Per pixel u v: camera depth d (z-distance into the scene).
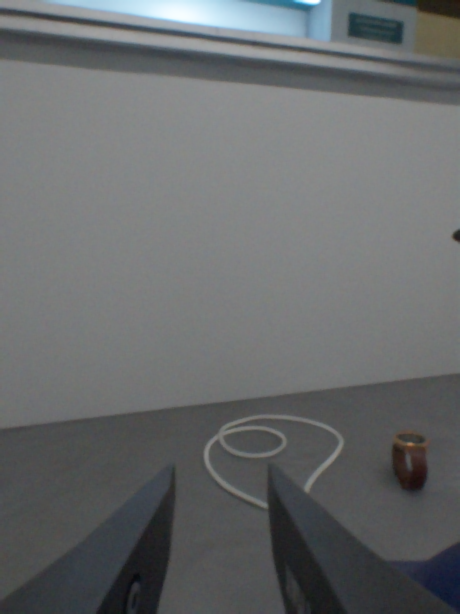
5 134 0.664
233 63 0.740
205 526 0.500
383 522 0.507
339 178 0.840
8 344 0.714
